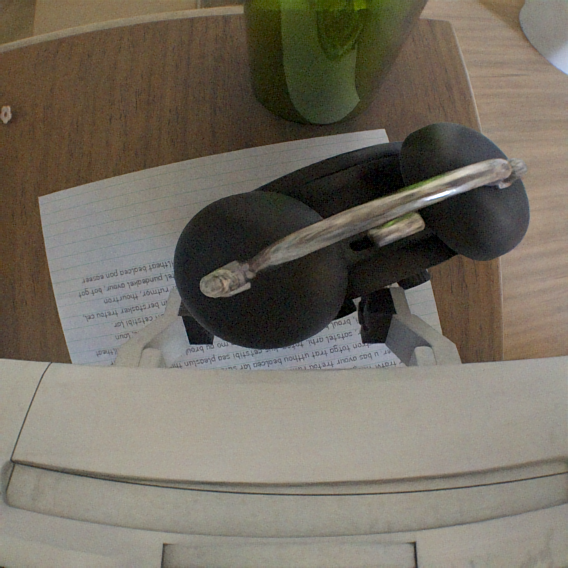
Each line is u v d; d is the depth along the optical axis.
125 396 0.113
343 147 0.254
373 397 0.113
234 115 0.253
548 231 0.383
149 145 0.252
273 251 0.096
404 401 0.112
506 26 0.387
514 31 0.387
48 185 0.250
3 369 0.118
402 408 0.110
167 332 0.146
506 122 0.384
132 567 0.072
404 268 0.134
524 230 0.130
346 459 0.099
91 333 0.249
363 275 0.134
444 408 0.109
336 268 0.120
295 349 0.252
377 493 0.093
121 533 0.081
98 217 0.250
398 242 0.139
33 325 0.248
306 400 0.113
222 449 0.101
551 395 0.110
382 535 0.082
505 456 0.096
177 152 0.252
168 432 0.105
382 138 0.255
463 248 0.126
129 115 0.252
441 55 0.258
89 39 0.252
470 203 0.117
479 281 0.255
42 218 0.249
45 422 0.105
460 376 0.117
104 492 0.092
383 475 0.095
